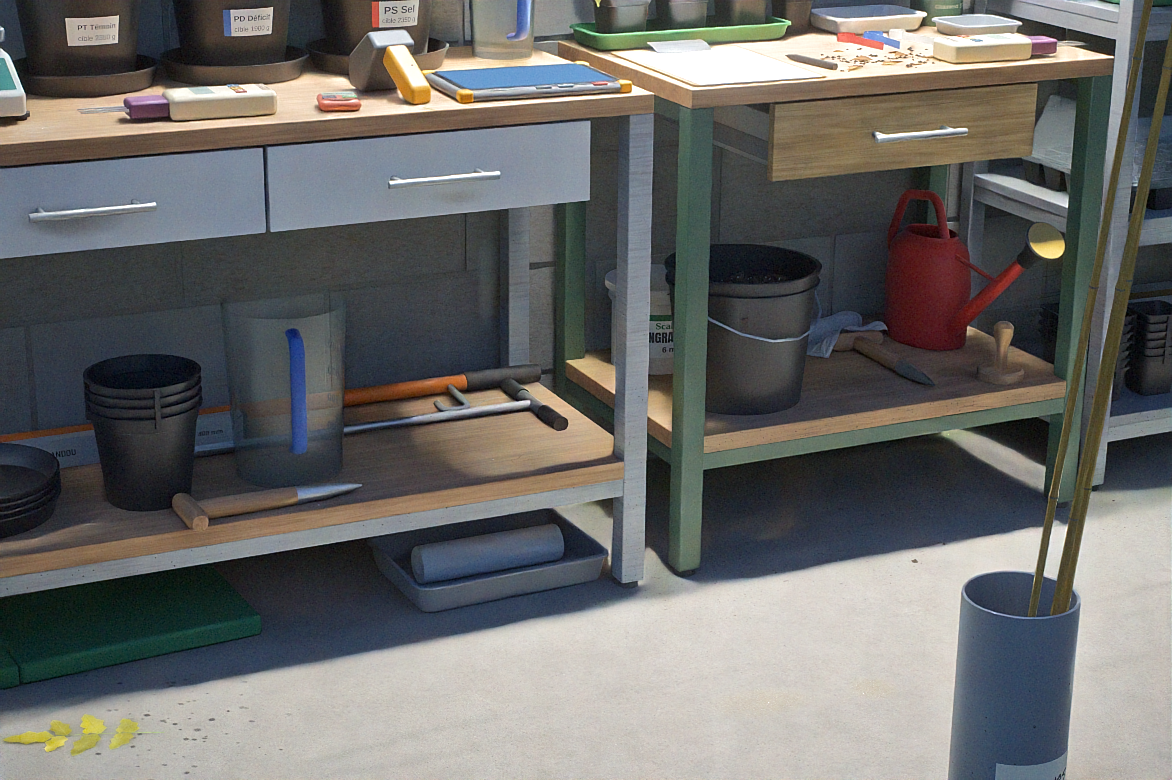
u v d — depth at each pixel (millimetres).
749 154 3385
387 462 3310
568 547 3529
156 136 2853
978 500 3784
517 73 3204
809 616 3306
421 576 3385
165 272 3457
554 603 3343
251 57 3185
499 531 3565
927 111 3384
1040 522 3687
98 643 3107
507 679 3087
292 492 3122
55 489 3062
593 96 3125
